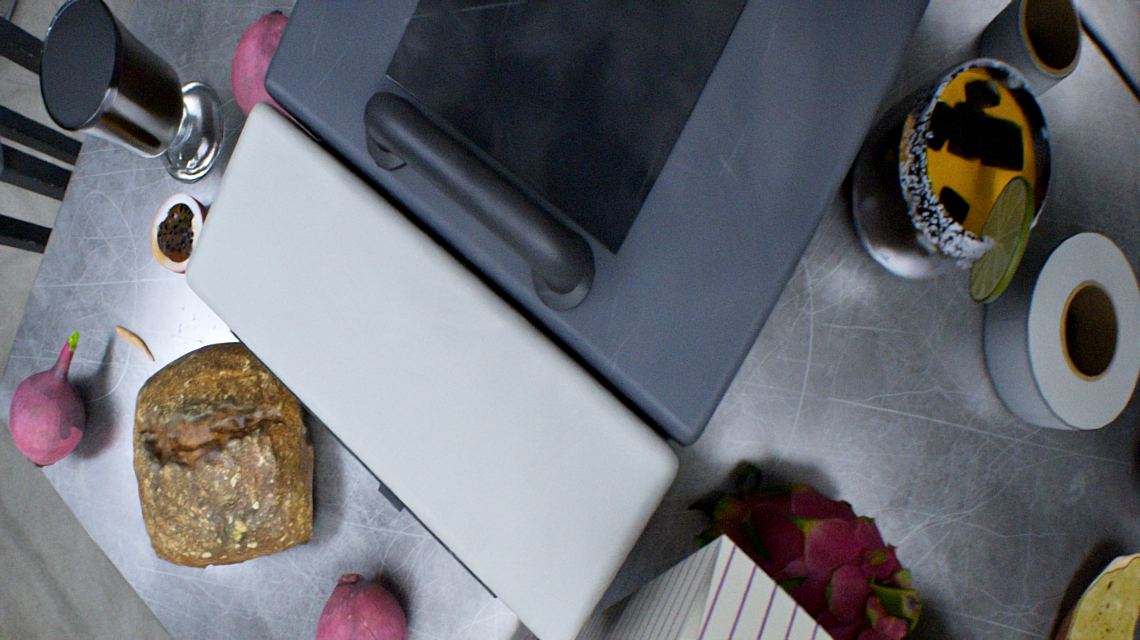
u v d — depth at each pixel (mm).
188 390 487
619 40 237
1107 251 273
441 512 274
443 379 271
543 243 220
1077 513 320
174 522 496
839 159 210
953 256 288
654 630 219
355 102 282
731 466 410
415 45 269
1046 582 330
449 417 271
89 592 1818
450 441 271
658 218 236
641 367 241
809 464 390
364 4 278
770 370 398
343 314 288
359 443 288
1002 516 342
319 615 536
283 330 300
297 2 292
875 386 373
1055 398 291
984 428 346
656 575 432
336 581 529
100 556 1794
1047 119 319
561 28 245
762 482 403
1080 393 284
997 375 333
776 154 218
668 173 234
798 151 215
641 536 435
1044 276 291
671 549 427
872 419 374
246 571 563
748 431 405
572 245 223
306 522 499
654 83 233
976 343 346
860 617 309
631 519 244
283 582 548
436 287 271
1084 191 310
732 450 409
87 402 627
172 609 597
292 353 299
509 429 261
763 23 217
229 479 472
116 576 1774
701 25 225
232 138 550
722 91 224
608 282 244
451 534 273
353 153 284
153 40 579
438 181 235
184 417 474
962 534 353
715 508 397
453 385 270
